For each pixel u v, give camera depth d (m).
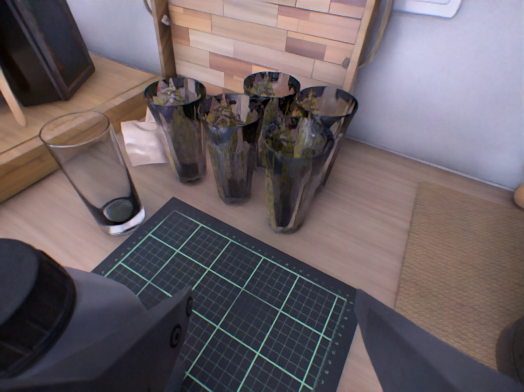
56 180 0.444
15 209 0.402
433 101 0.438
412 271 0.347
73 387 0.059
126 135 0.457
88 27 0.738
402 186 0.458
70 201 0.415
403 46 0.413
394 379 0.087
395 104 0.469
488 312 0.316
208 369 0.271
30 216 0.394
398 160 0.504
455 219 0.407
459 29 0.372
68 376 0.066
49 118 0.469
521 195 0.415
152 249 0.360
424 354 0.074
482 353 0.287
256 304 0.316
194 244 0.367
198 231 0.382
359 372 0.275
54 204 0.410
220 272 0.341
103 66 0.614
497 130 0.420
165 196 0.428
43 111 0.483
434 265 0.354
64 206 0.408
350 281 0.341
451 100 0.425
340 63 0.442
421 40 0.398
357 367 0.278
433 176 0.477
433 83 0.423
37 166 0.430
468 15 0.360
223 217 0.403
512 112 0.398
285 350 0.284
